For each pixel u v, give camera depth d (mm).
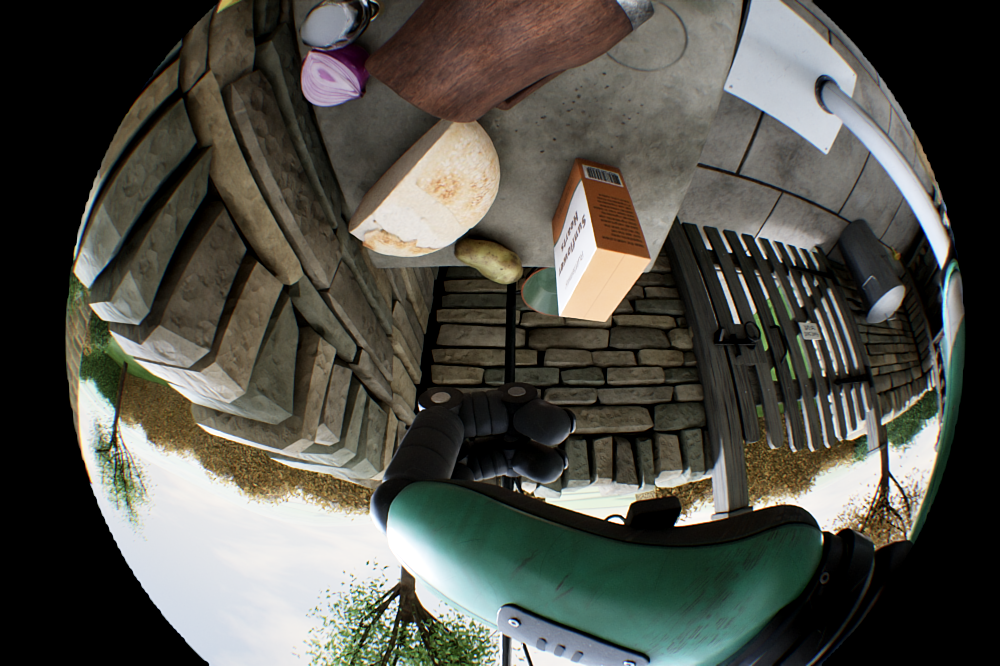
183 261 175
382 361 650
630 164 352
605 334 1112
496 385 1025
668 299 1190
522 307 1147
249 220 254
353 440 536
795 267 1214
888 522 1506
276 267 321
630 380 1020
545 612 58
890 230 974
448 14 127
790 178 1016
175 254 172
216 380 226
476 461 159
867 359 975
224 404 304
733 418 878
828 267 1255
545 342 1086
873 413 844
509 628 61
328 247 409
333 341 479
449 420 143
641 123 301
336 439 479
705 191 1198
